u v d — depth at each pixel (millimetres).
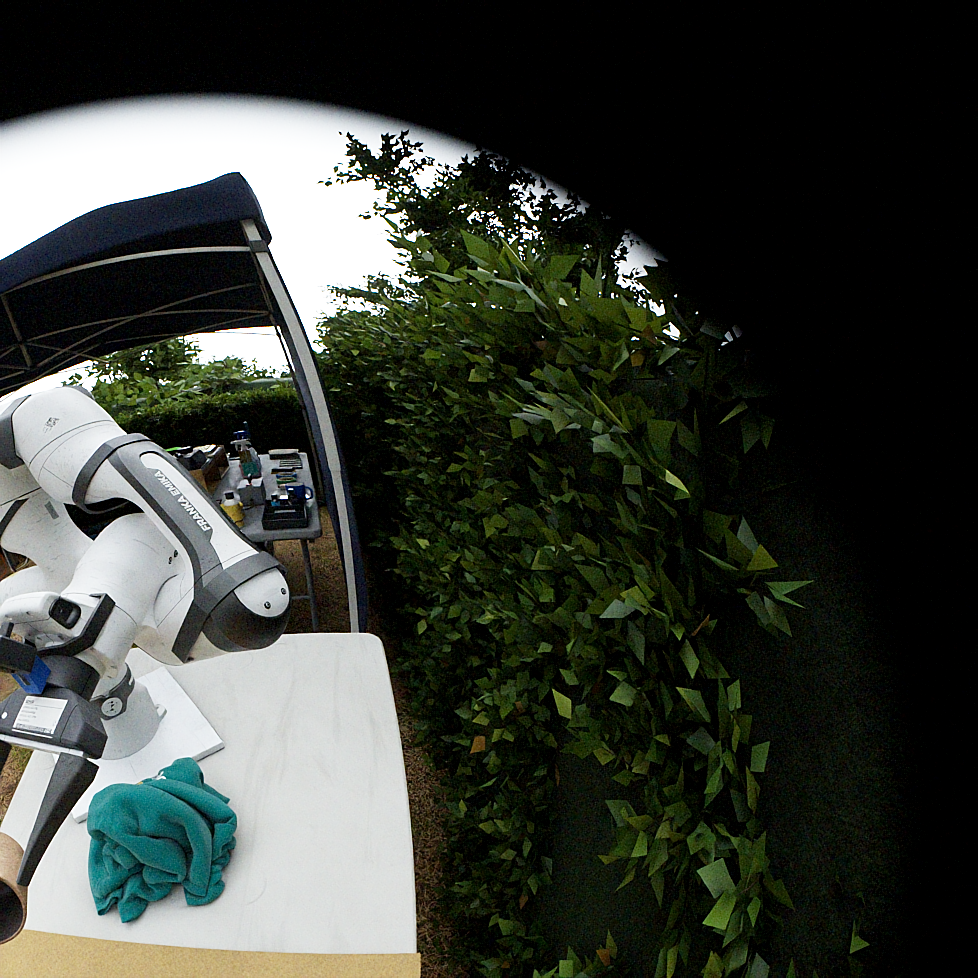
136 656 1127
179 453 1801
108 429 342
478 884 899
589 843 507
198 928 695
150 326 1786
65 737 371
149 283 891
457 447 666
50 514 547
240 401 2881
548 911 654
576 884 547
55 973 696
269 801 794
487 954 993
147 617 442
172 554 434
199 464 1760
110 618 394
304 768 816
